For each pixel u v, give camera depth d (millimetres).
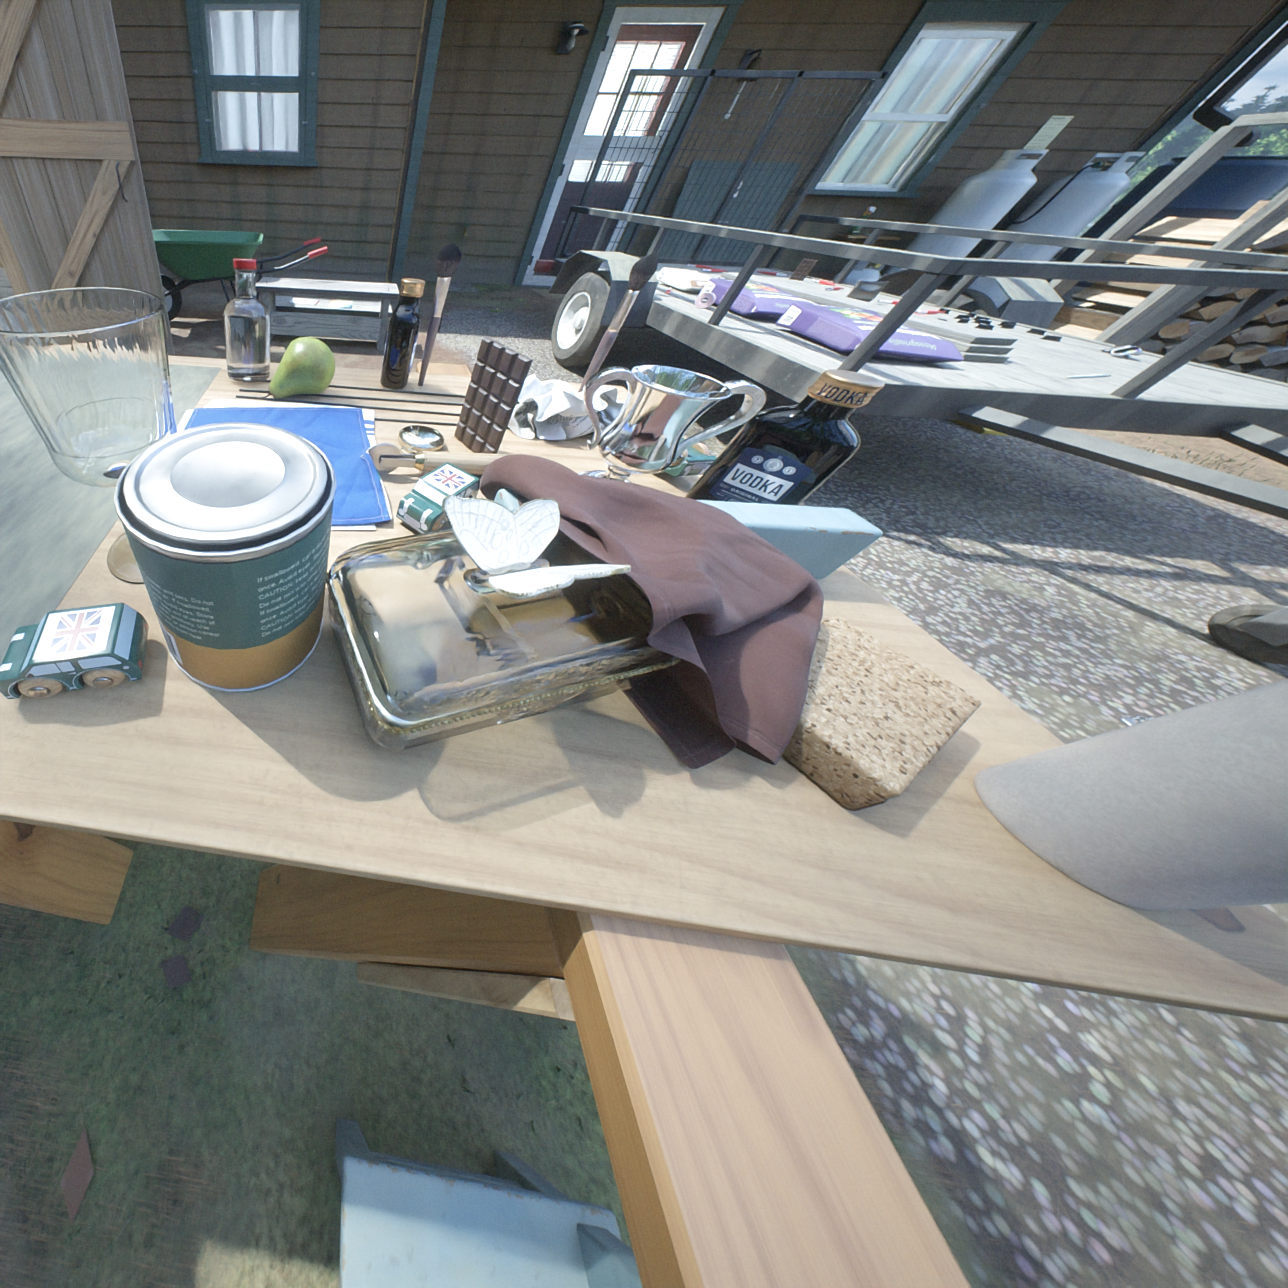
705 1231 127
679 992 164
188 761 210
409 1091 510
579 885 177
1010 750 225
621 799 202
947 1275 123
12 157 1800
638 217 2187
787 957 173
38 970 578
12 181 1854
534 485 283
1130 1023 567
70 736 218
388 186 3630
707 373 2508
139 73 3344
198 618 191
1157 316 1523
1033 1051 546
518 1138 486
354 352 2639
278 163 3566
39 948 595
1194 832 156
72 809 193
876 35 3130
